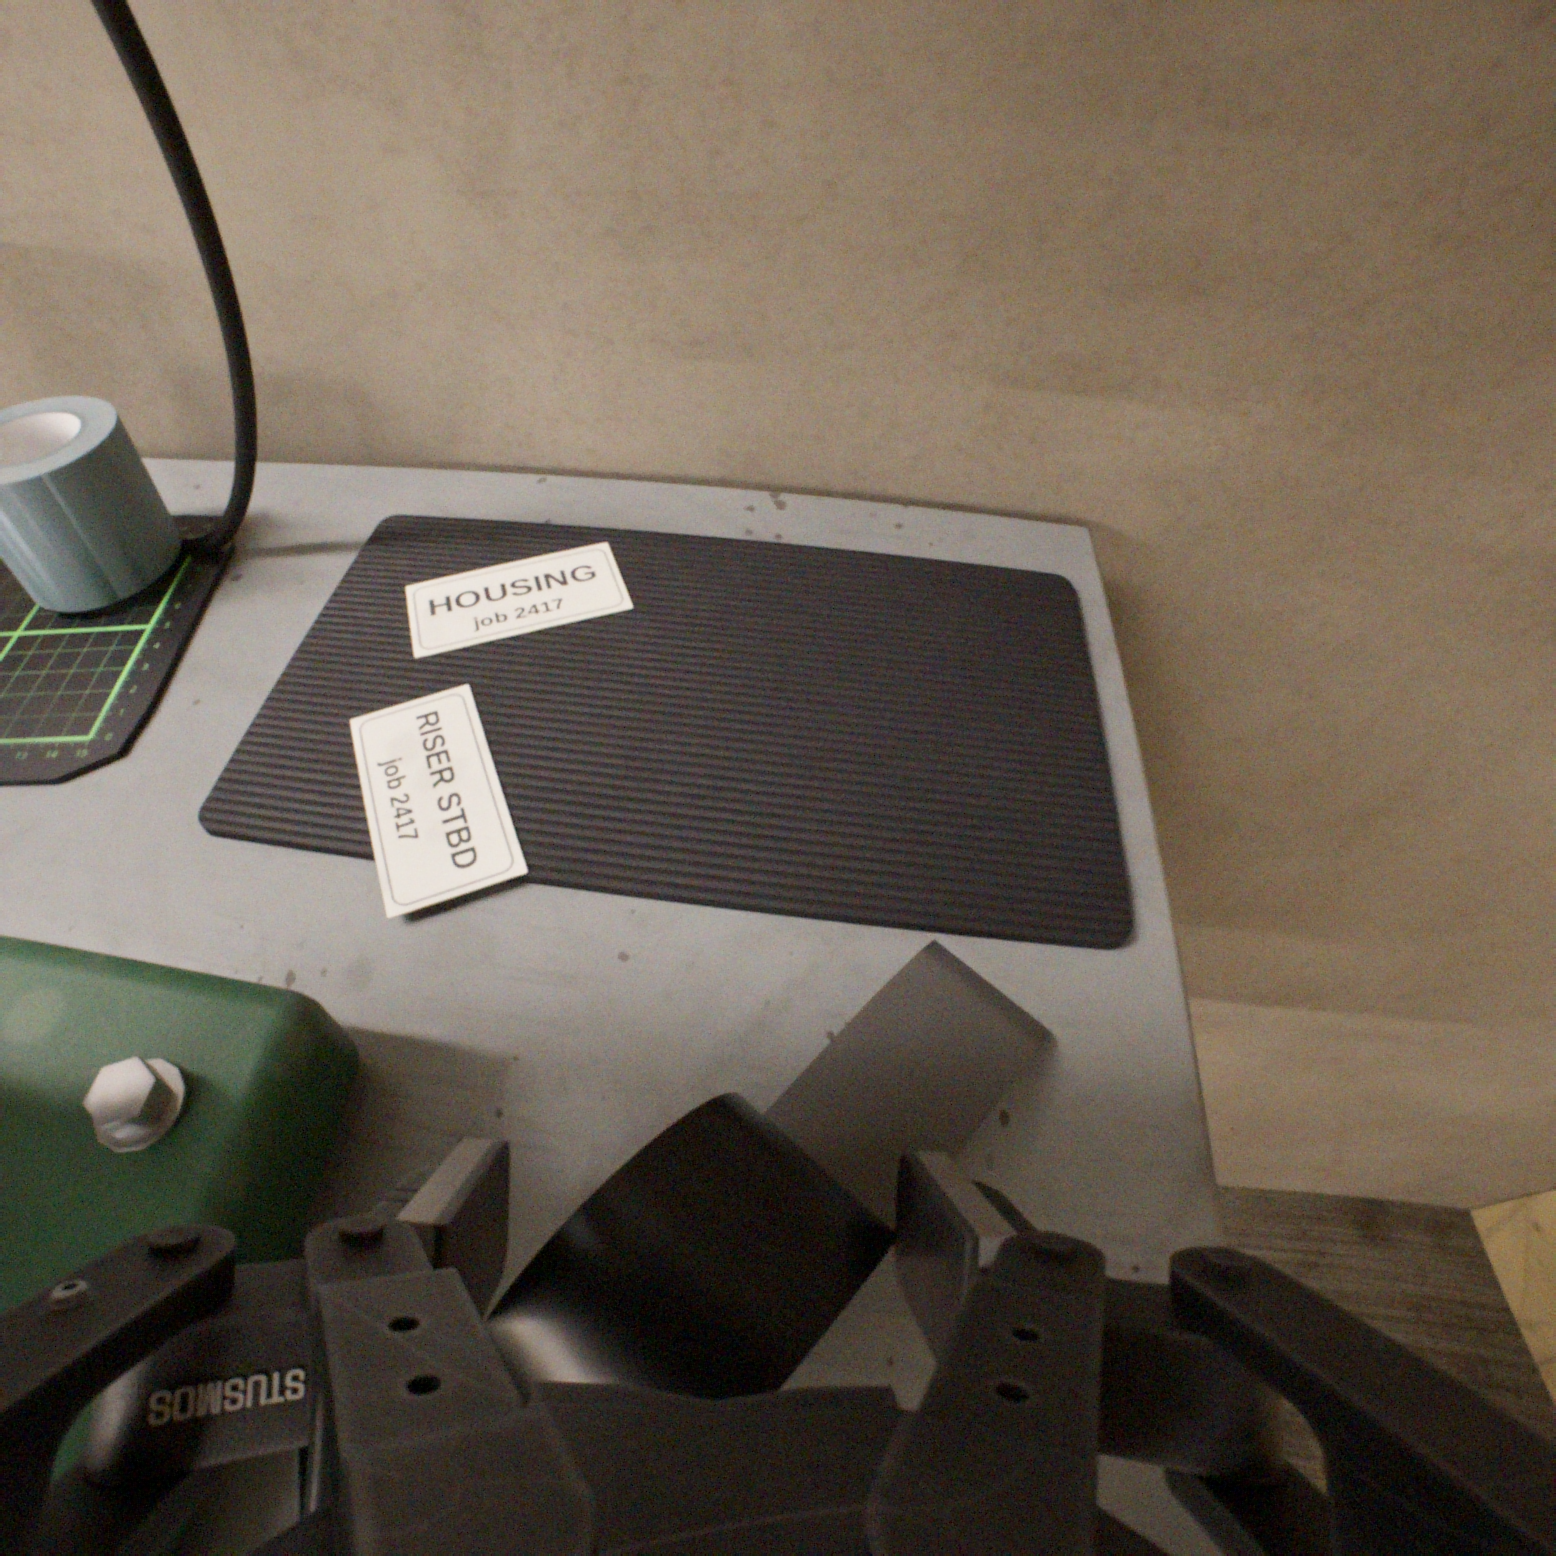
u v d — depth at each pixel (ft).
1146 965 0.682
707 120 0.794
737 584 0.948
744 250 0.891
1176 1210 0.562
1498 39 0.676
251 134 0.842
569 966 0.675
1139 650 1.245
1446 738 1.286
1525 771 1.317
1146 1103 0.611
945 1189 0.383
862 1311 0.524
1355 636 1.163
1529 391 0.876
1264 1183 3.199
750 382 1.011
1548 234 0.769
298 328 1.010
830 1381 0.499
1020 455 1.036
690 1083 0.619
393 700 0.832
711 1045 0.638
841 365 0.980
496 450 1.125
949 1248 0.350
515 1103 0.606
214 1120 0.478
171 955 0.667
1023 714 0.836
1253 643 1.202
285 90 0.807
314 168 0.862
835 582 0.953
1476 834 1.453
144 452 1.180
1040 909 0.701
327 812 0.747
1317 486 1.000
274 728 0.807
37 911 0.687
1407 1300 3.002
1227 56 0.700
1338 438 0.949
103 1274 0.251
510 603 0.918
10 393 1.124
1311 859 1.571
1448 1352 2.903
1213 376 0.920
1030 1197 0.570
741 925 0.702
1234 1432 0.266
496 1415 0.176
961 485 1.081
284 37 0.773
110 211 0.918
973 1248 0.329
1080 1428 0.178
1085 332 0.907
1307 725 1.309
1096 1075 0.625
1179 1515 0.456
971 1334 0.219
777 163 0.818
